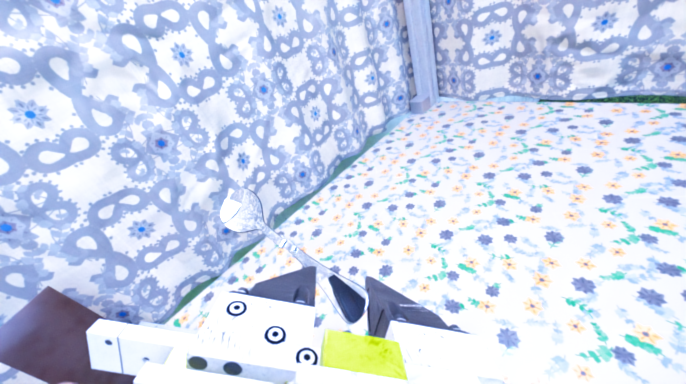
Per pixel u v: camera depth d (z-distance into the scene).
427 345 0.117
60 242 0.324
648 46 0.461
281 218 0.644
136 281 0.387
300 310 0.121
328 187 0.576
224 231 0.478
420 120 0.688
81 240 0.336
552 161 0.437
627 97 1.787
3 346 0.276
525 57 0.580
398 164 0.564
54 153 0.316
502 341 0.267
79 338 0.319
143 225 0.388
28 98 0.288
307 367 0.087
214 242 0.454
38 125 0.301
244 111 0.452
